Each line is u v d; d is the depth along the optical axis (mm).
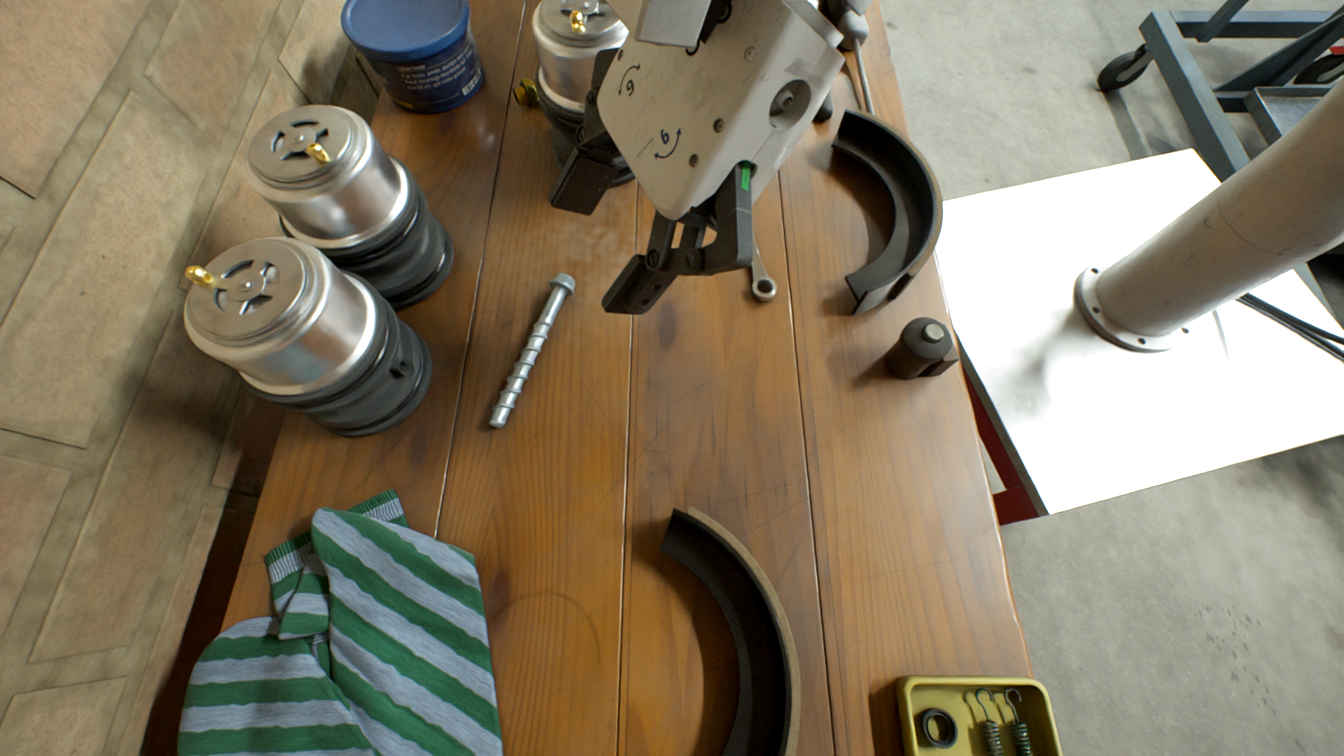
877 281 389
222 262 275
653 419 367
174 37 351
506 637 315
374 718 288
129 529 323
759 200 440
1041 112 1640
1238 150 1310
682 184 239
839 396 373
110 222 311
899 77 1701
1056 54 1739
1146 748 1005
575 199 328
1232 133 1332
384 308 322
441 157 460
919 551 333
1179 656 1064
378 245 341
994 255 634
